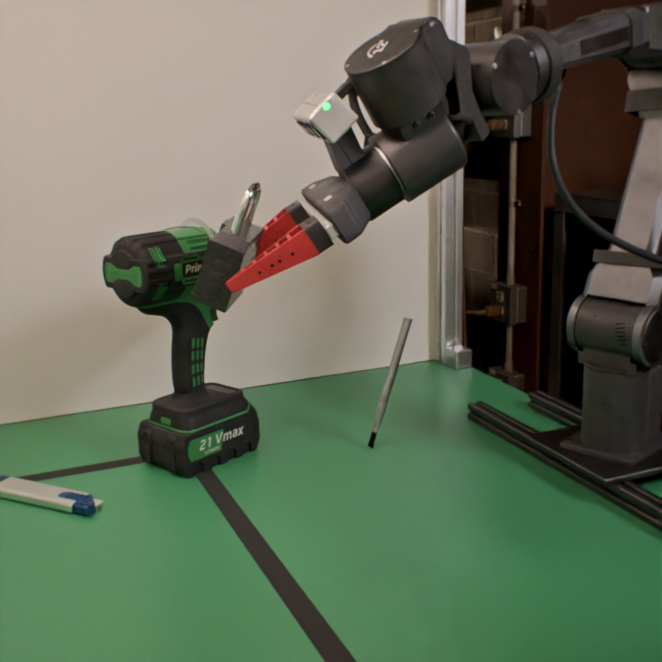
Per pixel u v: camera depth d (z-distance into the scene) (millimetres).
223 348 1142
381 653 585
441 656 580
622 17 729
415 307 1244
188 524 779
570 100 2290
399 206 1201
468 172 3849
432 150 601
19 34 971
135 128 1041
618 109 2354
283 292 1159
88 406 1087
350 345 1215
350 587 668
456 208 1204
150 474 891
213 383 964
